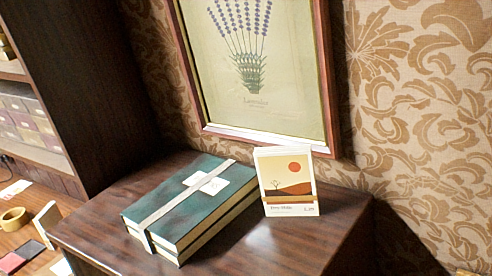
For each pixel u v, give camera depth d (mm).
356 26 667
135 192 966
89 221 900
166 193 828
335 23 686
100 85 983
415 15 604
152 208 792
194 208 766
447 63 605
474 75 594
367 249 825
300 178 736
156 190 845
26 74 863
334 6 673
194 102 963
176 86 1026
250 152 975
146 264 747
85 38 935
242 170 848
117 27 996
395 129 716
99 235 849
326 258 678
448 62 603
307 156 710
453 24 575
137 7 966
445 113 643
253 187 831
